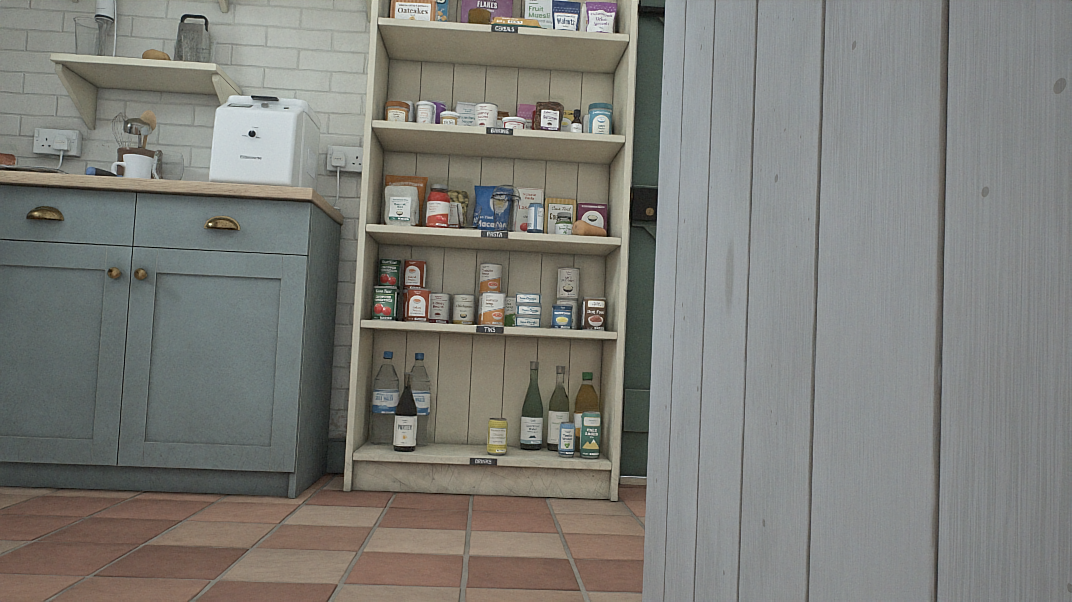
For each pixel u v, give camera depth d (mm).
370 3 2755
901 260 316
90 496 2183
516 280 2782
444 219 2559
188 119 2772
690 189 716
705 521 606
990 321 255
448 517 2131
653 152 2885
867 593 332
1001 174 253
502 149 2674
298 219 2295
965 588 262
